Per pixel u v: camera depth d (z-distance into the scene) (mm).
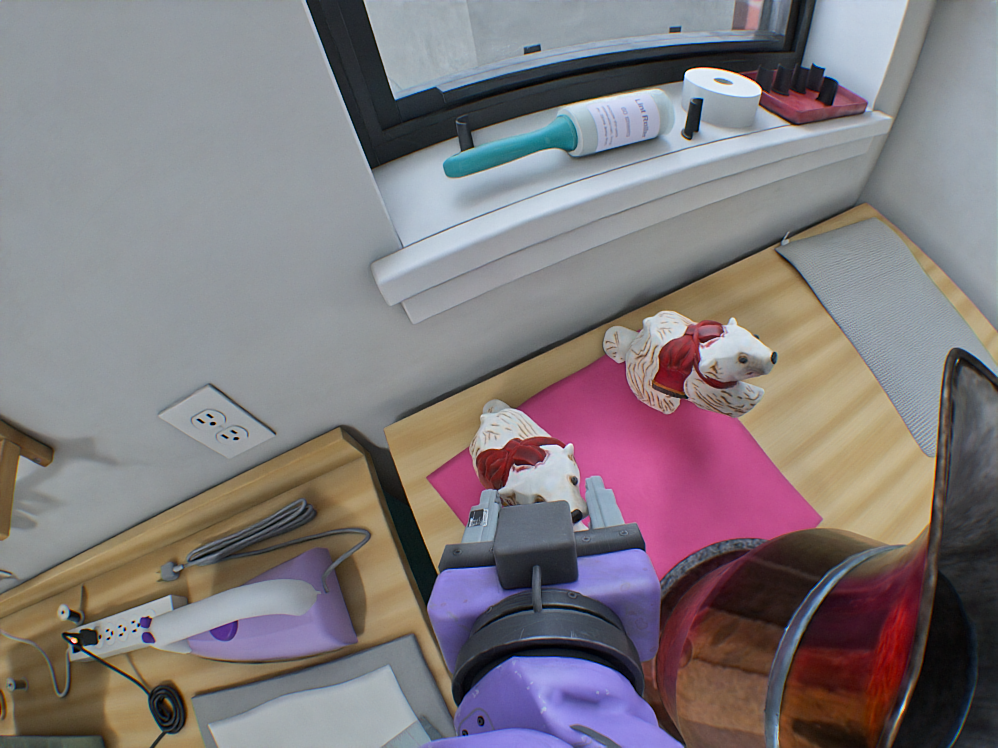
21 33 72
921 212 476
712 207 442
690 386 349
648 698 277
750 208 476
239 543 434
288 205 244
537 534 155
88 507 352
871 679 78
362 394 440
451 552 187
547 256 378
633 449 409
